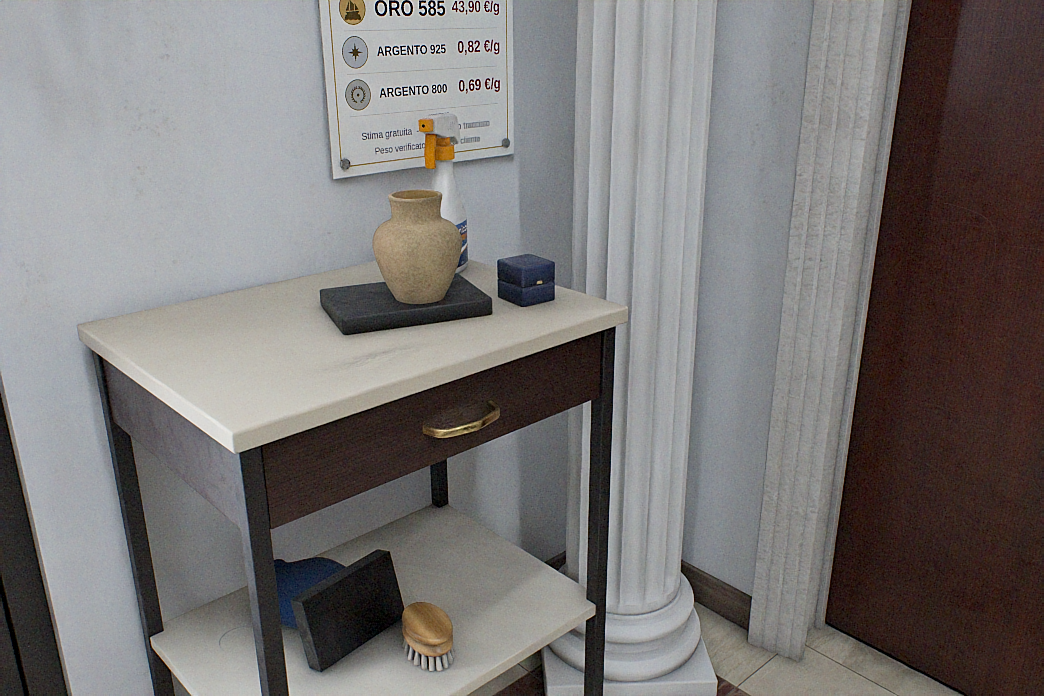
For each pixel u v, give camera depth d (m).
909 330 1.532
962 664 1.612
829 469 1.668
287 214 1.280
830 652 1.738
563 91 1.582
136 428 1.072
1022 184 1.349
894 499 1.630
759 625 1.732
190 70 1.138
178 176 1.162
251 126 1.211
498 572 1.389
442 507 1.570
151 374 0.951
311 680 1.168
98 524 1.210
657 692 1.581
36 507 1.149
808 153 1.418
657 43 1.258
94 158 1.088
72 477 1.170
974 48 1.352
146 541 1.209
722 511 1.784
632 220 1.339
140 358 0.995
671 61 1.260
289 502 0.900
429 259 1.063
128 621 1.277
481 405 1.049
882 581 1.690
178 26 1.115
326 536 1.479
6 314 1.067
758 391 1.649
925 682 1.662
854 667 1.699
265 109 1.218
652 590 1.581
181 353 1.009
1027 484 1.451
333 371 0.958
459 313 1.111
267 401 0.885
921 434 1.562
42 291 1.087
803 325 1.509
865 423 1.636
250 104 1.202
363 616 1.223
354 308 1.087
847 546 1.728
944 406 1.519
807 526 1.620
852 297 1.551
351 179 1.337
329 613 1.183
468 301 1.113
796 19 1.422
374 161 1.337
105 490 1.205
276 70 1.215
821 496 1.592
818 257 1.462
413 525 1.515
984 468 1.495
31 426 1.119
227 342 1.041
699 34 1.284
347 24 1.250
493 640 1.240
